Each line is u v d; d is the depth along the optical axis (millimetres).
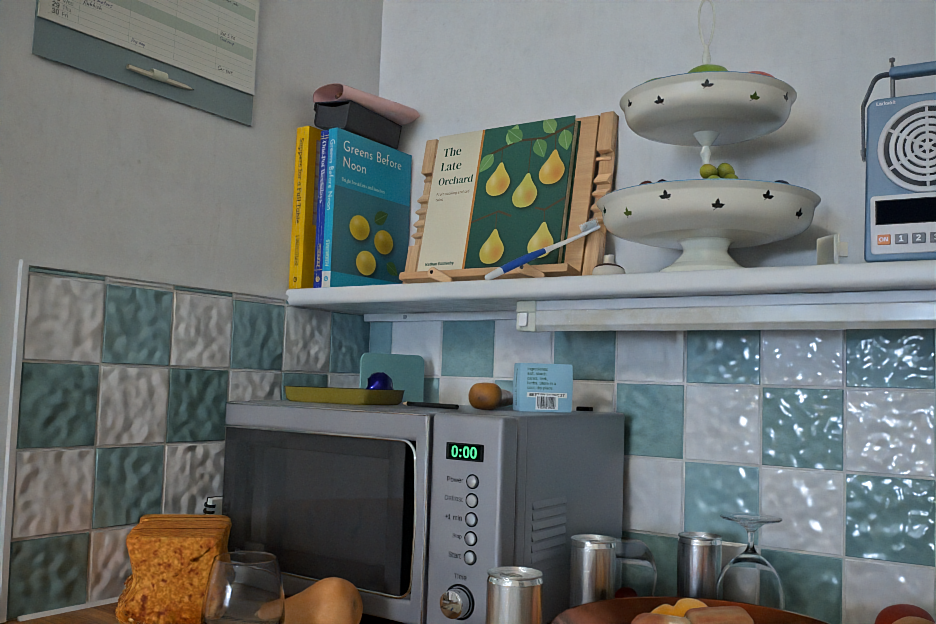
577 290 1065
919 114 913
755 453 1117
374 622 1037
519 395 1111
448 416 978
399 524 1003
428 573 975
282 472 1129
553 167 1265
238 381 1259
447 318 1384
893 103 930
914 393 1018
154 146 1156
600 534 1126
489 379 1356
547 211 1248
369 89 1522
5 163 988
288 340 1343
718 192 926
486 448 945
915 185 910
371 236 1389
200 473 1200
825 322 934
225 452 1179
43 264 1016
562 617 895
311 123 1402
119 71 1107
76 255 1060
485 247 1292
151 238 1150
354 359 1467
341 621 919
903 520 1013
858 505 1042
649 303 1052
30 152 1013
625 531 1209
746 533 1114
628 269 1246
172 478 1162
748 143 1163
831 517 1058
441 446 978
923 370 1015
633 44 1271
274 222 1332
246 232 1286
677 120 1012
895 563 1016
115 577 1087
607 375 1243
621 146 1269
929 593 991
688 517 1159
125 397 1105
